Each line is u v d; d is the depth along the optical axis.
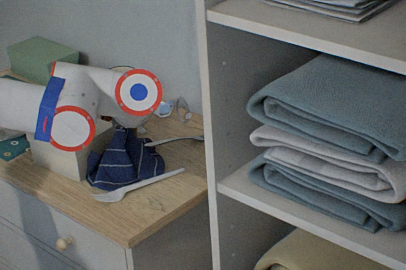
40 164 1.758
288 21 1.138
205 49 1.233
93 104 1.241
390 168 1.145
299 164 1.241
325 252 1.388
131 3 1.971
